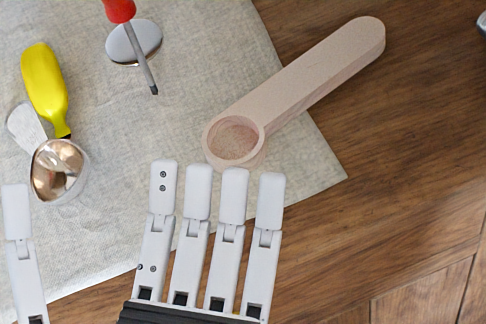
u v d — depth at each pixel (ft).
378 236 1.819
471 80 1.873
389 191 1.800
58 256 1.943
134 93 2.111
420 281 2.400
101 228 1.948
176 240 1.881
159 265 1.425
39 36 2.297
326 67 1.929
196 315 1.335
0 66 2.283
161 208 1.436
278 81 1.946
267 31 2.096
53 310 1.884
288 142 1.923
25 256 1.391
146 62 1.969
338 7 2.074
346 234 1.782
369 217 1.784
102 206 1.976
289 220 1.833
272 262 1.384
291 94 1.919
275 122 1.913
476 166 1.770
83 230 1.958
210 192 1.418
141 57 1.942
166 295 1.827
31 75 2.083
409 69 1.932
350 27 1.966
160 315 1.348
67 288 1.897
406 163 1.820
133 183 1.983
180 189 1.941
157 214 1.450
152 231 1.457
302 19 2.085
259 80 2.027
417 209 1.772
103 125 2.089
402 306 2.538
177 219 1.905
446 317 2.807
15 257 1.372
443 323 2.857
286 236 1.817
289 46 2.056
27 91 2.095
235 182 1.382
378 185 1.814
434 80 1.900
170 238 1.448
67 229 1.972
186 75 2.094
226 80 2.053
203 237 1.422
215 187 1.918
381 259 2.153
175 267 1.419
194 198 1.412
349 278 2.191
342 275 2.157
